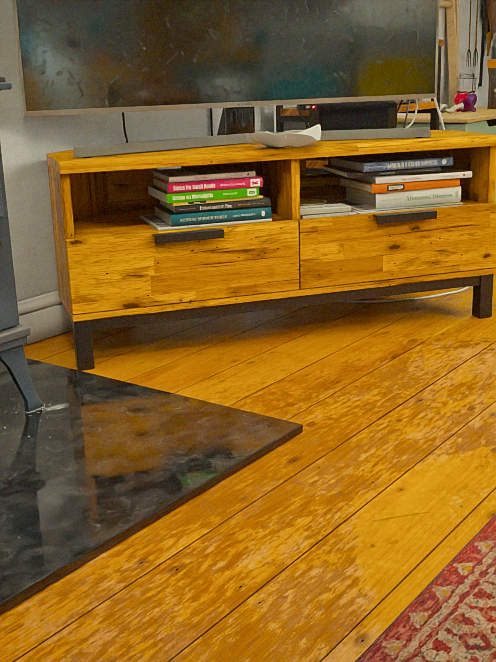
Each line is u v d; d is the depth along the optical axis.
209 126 2.888
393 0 2.392
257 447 1.663
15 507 1.463
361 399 1.935
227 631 1.154
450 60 4.152
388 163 2.345
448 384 2.007
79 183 2.369
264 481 1.568
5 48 2.217
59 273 2.292
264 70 2.333
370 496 1.501
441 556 1.313
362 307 2.662
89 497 1.489
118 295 2.150
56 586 1.268
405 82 2.463
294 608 1.199
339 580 1.261
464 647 1.098
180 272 2.185
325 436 1.749
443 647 1.099
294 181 2.239
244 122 2.356
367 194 2.414
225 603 1.215
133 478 1.553
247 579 1.270
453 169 2.466
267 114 3.131
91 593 1.248
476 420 1.802
